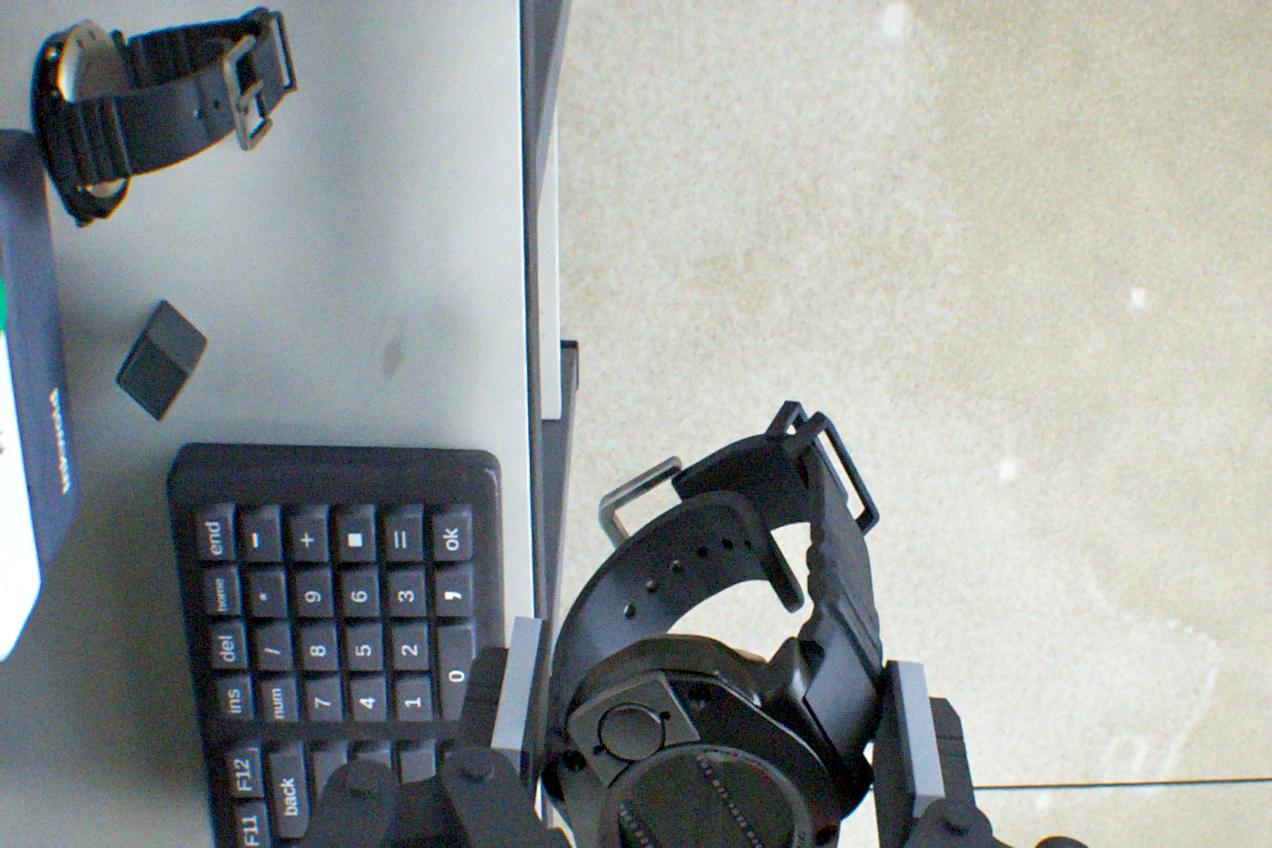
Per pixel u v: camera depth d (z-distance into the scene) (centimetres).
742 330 160.0
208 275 56.1
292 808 63.9
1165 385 166.1
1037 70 150.1
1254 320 163.4
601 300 157.4
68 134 46.8
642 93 148.5
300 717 62.4
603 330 158.9
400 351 58.0
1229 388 166.7
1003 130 152.6
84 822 66.6
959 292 159.8
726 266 156.8
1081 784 189.5
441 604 60.5
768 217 154.9
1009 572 174.9
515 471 60.6
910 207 155.4
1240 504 173.3
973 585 175.3
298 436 59.2
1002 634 178.5
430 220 55.9
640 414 163.3
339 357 57.9
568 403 149.1
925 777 25.9
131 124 46.6
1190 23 148.9
